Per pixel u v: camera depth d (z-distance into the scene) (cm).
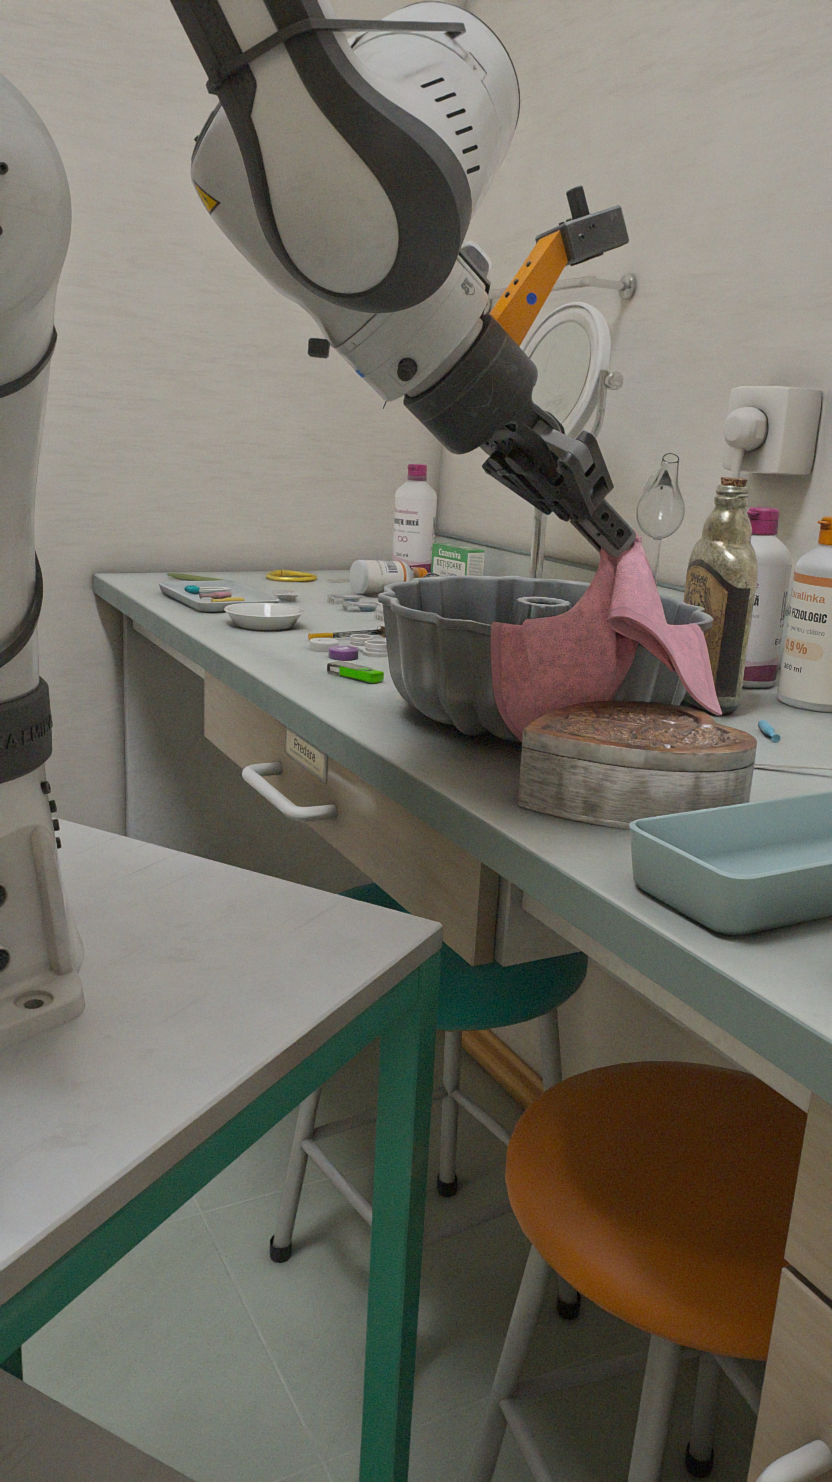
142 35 147.0
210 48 49.6
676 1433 117.7
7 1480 73.5
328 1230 144.4
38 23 141.4
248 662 109.4
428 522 170.8
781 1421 53.6
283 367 166.8
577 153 144.9
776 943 54.4
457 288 65.8
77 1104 45.2
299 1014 52.9
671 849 56.3
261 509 170.9
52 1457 75.3
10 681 50.0
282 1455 112.8
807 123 112.2
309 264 53.9
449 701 83.6
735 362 123.4
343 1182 126.3
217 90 51.0
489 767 80.0
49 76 143.4
